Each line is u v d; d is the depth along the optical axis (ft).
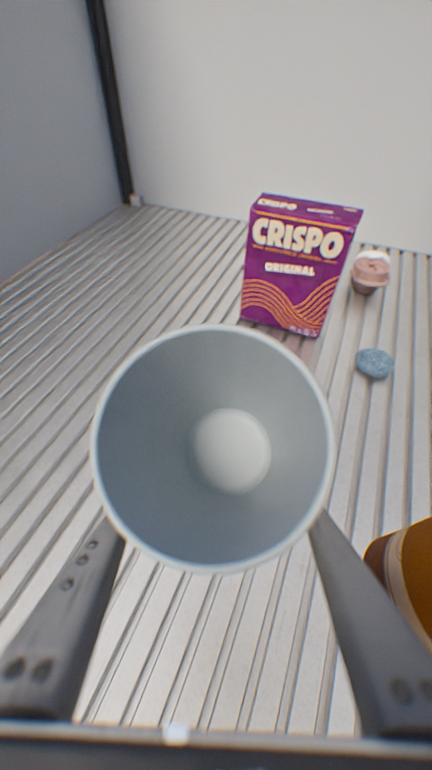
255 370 0.453
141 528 0.350
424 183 2.394
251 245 1.764
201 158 2.875
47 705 0.242
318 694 0.976
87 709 0.958
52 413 1.671
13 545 1.245
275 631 1.074
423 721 0.230
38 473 1.436
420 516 1.317
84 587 0.325
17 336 2.032
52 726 0.241
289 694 1.004
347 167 2.508
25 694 0.245
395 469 1.450
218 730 0.240
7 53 1.994
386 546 0.525
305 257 1.686
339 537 0.386
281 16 2.092
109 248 2.798
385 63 2.058
